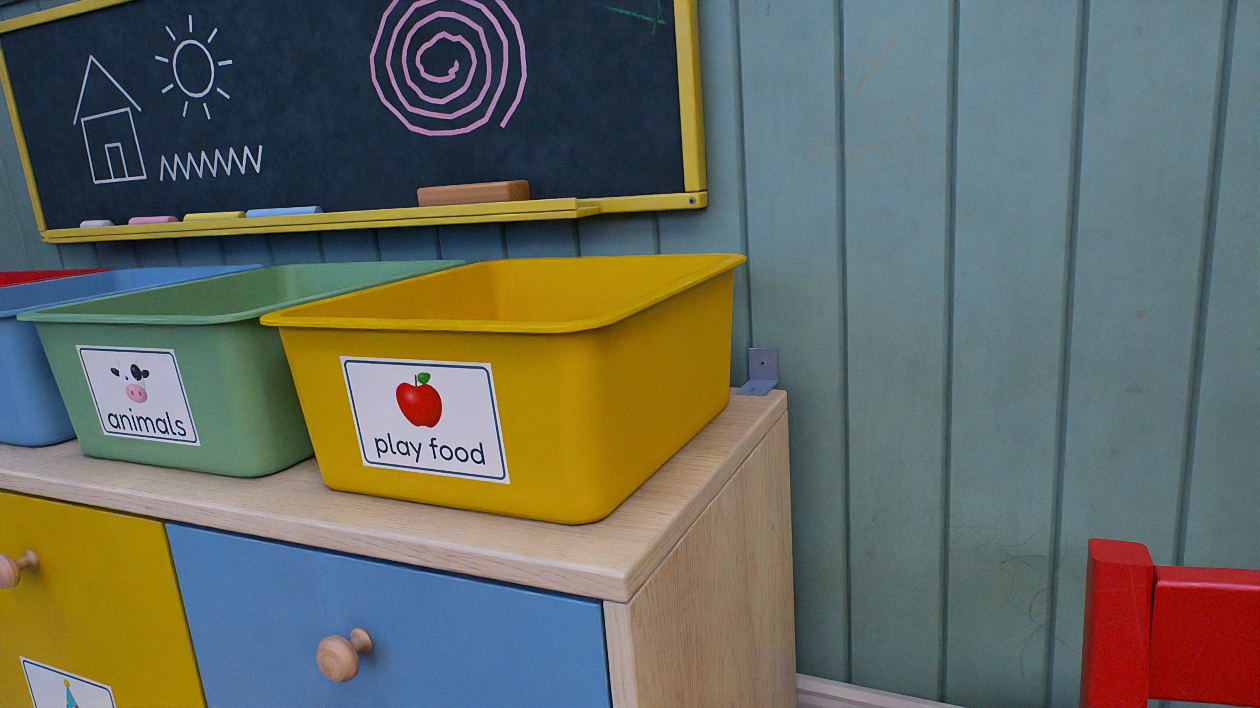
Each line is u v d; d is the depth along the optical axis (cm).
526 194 84.3
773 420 74.2
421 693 56.2
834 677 87.0
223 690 66.9
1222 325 64.1
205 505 61.4
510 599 50.3
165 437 68.2
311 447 69.2
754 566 70.1
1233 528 67.3
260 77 98.1
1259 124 60.0
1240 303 63.2
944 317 73.1
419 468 56.3
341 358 56.3
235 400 63.1
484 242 92.5
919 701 83.0
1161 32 61.1
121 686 74.0
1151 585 31.2
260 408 64.1
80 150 116.2
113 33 107.2
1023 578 75.7
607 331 49.9
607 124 80.1
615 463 52.9
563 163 83.3
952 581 78.8
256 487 63.8
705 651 59.0
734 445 64.7
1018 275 69.5
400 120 90.8
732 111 76.6
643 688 48.8
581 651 48.9
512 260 83.4
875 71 70.3
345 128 94.4
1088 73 63.7
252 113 100.1
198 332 62.0
